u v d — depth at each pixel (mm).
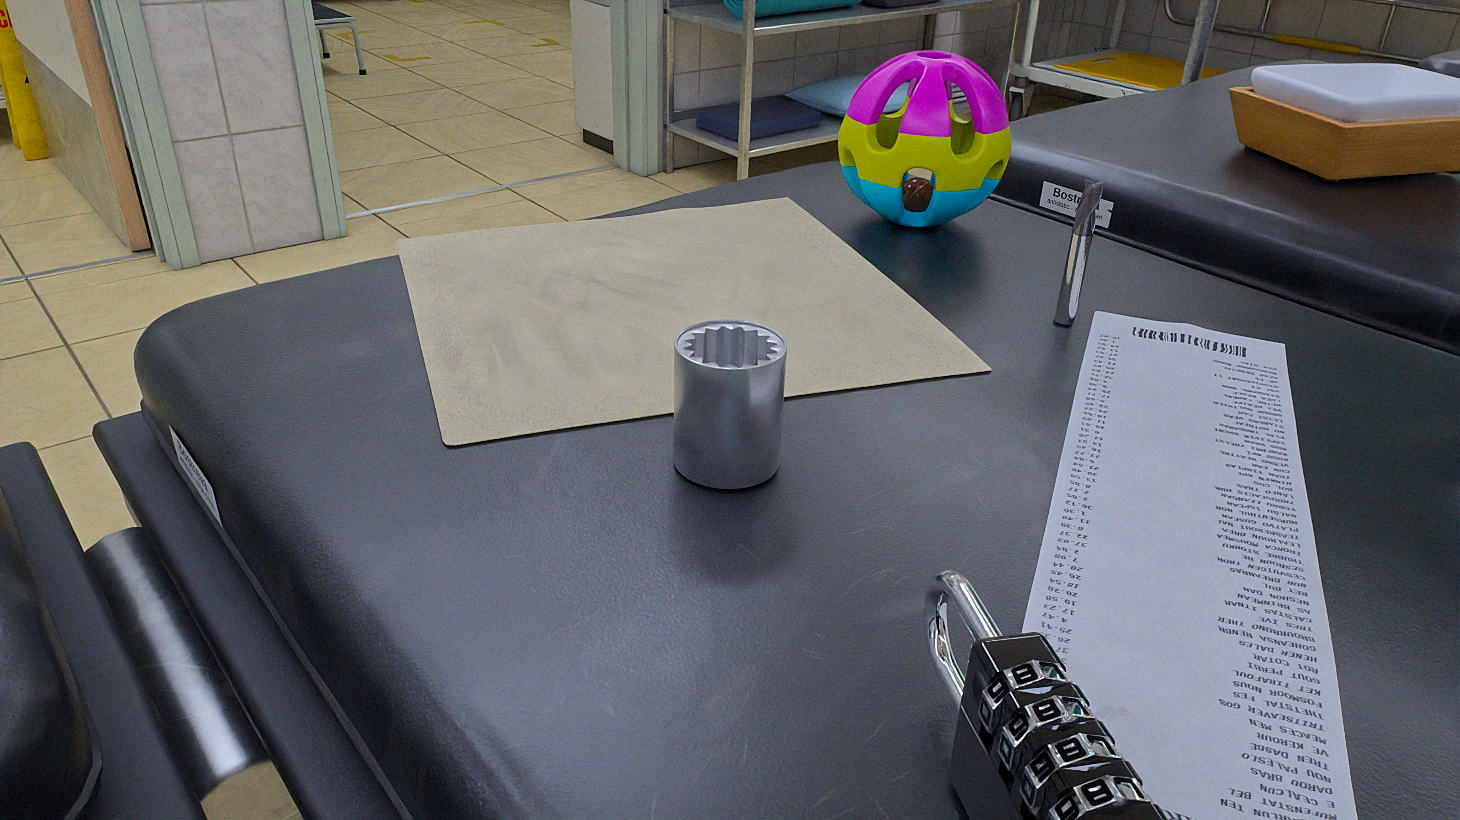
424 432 345
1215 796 229
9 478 402
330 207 2755
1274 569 299
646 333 412
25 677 252
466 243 493
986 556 302
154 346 403
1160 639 272
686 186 3284
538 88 4322
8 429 1929
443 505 312
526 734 240
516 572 288
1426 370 413
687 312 431
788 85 3599
